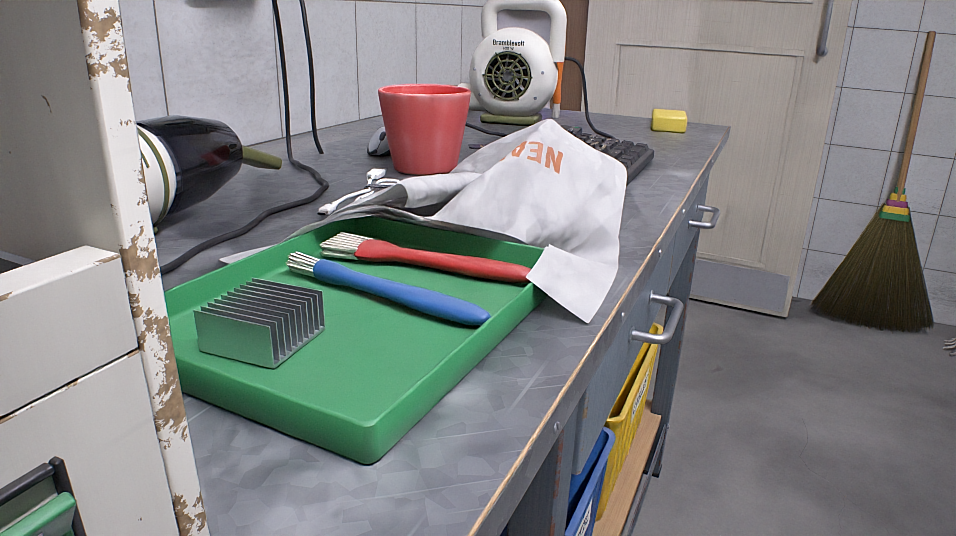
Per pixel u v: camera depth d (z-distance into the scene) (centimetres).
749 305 229.7
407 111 71.5
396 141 74.3
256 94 89.0
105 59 15.8
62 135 16.8
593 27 222.8
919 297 212.2
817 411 172.6
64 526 16.1
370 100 114.5
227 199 64.3
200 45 78.7
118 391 18.0
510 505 27.2
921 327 214.2
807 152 205.1
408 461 27.6
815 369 193.9
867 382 187.2
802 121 202.8
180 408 20.2
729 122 213.0
